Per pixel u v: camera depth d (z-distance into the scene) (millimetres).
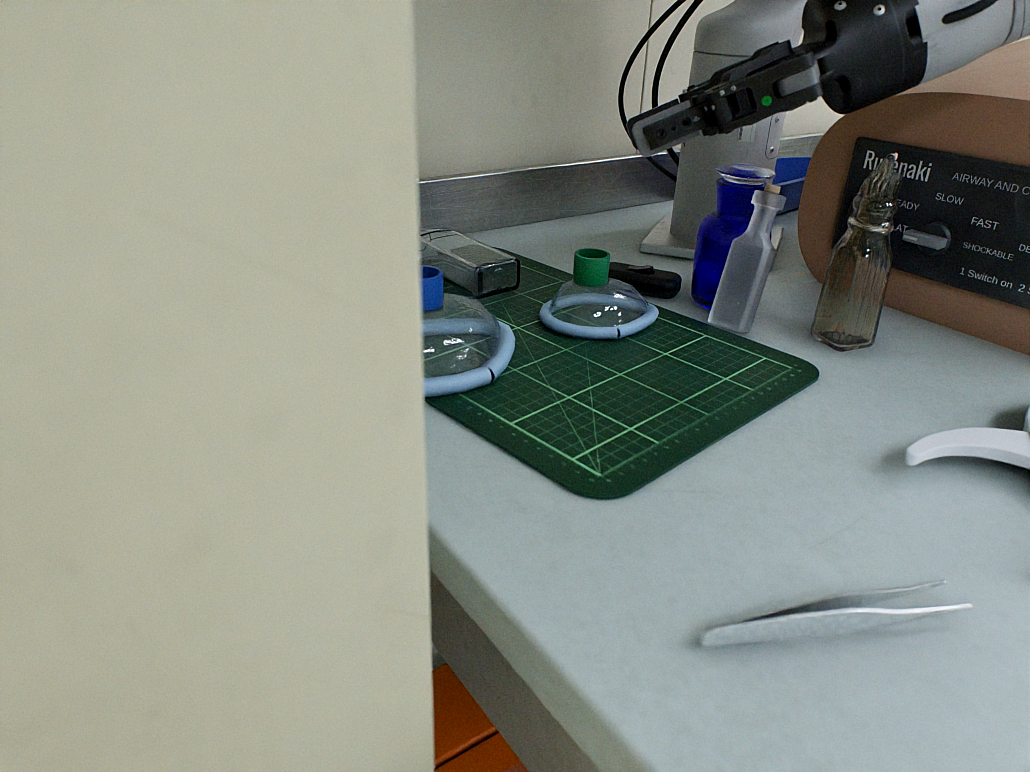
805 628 306
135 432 184
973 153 560
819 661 300
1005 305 569
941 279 596
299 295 193
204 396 190
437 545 364
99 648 202
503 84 763
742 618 319
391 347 216
